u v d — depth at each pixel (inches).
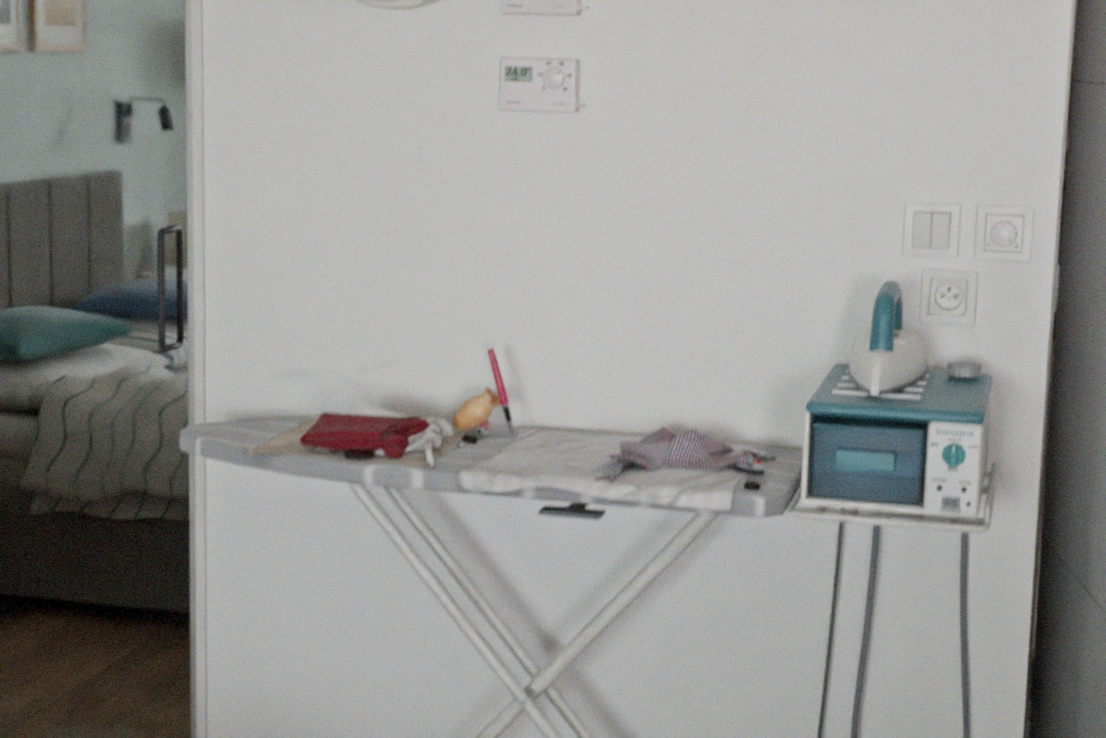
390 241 125.20
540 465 111.93
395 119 123.84
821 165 117.59
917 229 116.28
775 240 118.99
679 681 124.97
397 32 122.91
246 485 130.43
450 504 127.00
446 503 127.06
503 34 121.22
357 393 127.41
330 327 127.16
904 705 121.53
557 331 123.35
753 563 122.52
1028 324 116.02
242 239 127.73
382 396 127.00
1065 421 147.38
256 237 127.46
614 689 126.16
